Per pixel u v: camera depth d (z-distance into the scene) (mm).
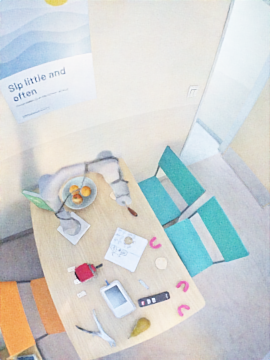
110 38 487
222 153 2271
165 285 703
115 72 636
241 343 853
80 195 915
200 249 1082
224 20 526
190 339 955
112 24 436
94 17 386
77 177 976
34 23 307
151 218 914
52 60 460
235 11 1010
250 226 1628
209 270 1358
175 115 1078
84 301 630
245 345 829
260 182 1709
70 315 576
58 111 665
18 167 785
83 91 645
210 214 952
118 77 665
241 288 1221
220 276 1316
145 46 574
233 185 1960
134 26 473
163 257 789
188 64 743
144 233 862
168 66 714
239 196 1866
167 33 545
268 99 1213
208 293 1222
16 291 655
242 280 1271
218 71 1788
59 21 345
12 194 918
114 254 779
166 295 657
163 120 1070
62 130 764
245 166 1876
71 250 778
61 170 445
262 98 1275
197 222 1657
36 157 808
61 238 810
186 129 1286
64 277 690
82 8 337
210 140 2442
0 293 539
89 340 508
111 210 929
